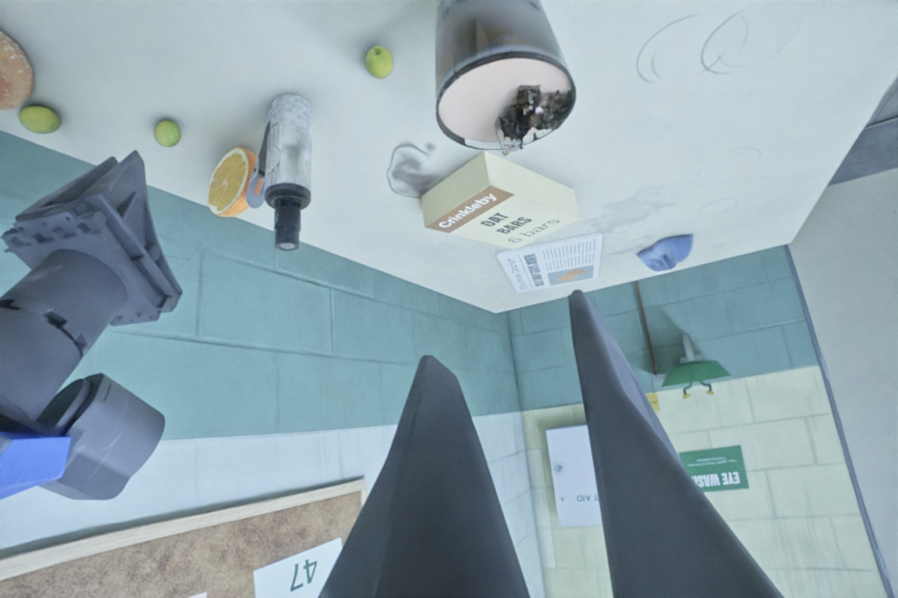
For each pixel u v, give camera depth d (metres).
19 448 0.197
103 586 0.611
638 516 0.054
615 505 0.057
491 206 0.522
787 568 1.629
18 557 0.535
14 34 0.266
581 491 1.960
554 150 0.500
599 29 0.331
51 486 0.231
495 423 2.023
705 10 0.317
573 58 0.361
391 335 1.481
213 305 0.922
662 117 0.452
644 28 0.332
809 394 1.708
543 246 0.779
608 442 0.064
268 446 0.963
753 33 0.342
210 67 0.320
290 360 1.081
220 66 0.321
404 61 0.346
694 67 0.379
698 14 0.321
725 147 0.520
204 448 0.828
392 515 0.082
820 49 0.364
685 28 0.334
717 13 0.320
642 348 2.089
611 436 0.064
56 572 0.569
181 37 0.289
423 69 0.358
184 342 0.844
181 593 0.703
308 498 0.997
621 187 0.603
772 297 1.844
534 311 2.395
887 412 1.568
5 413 0.204
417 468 0.091
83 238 0.254
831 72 0.395
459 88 0.227
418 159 0.489
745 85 0.407
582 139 0.483
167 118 0.364
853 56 0.376
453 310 1.913
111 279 0.271
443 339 1.781
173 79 0.324
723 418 1.858
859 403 1.617
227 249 0.985
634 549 0.052
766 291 1.860
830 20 0.333
